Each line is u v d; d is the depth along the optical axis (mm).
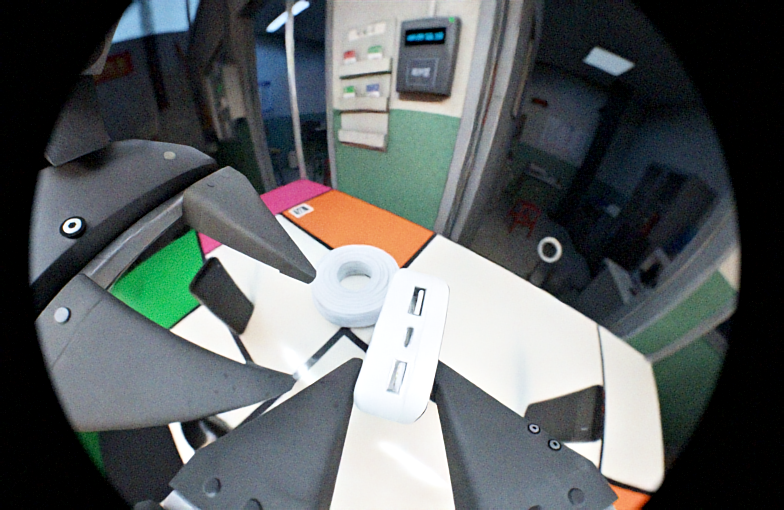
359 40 380
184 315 254
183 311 259
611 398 161
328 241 460
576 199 2371
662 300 207
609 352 235
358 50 407
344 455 157
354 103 532
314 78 2898
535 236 2292
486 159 522
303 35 1954
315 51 2478
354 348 272
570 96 1714
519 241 2131
